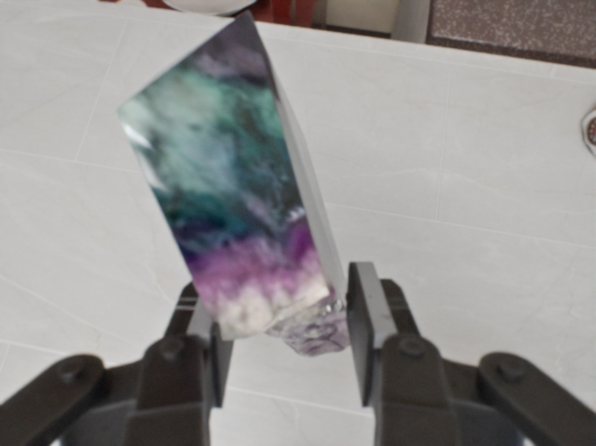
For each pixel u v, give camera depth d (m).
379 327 0.104
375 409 0.101
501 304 0.373
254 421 0.350
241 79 0.110
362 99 0.435
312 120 0.429
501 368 0.088
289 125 0.138
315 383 0.358
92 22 0.470
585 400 0.350
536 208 0.398
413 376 0.088
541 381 0.086
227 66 0.108
